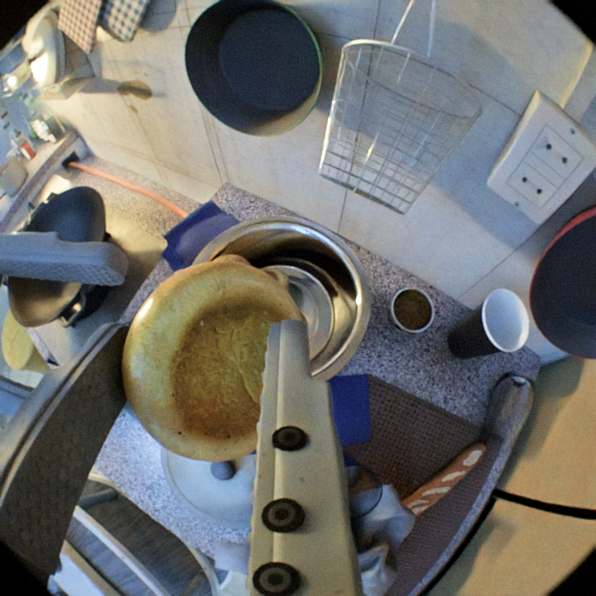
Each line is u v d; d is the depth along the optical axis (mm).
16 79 335
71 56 342
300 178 459
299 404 59
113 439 404
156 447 405
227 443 94
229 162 516
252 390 104
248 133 315
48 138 689
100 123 603
